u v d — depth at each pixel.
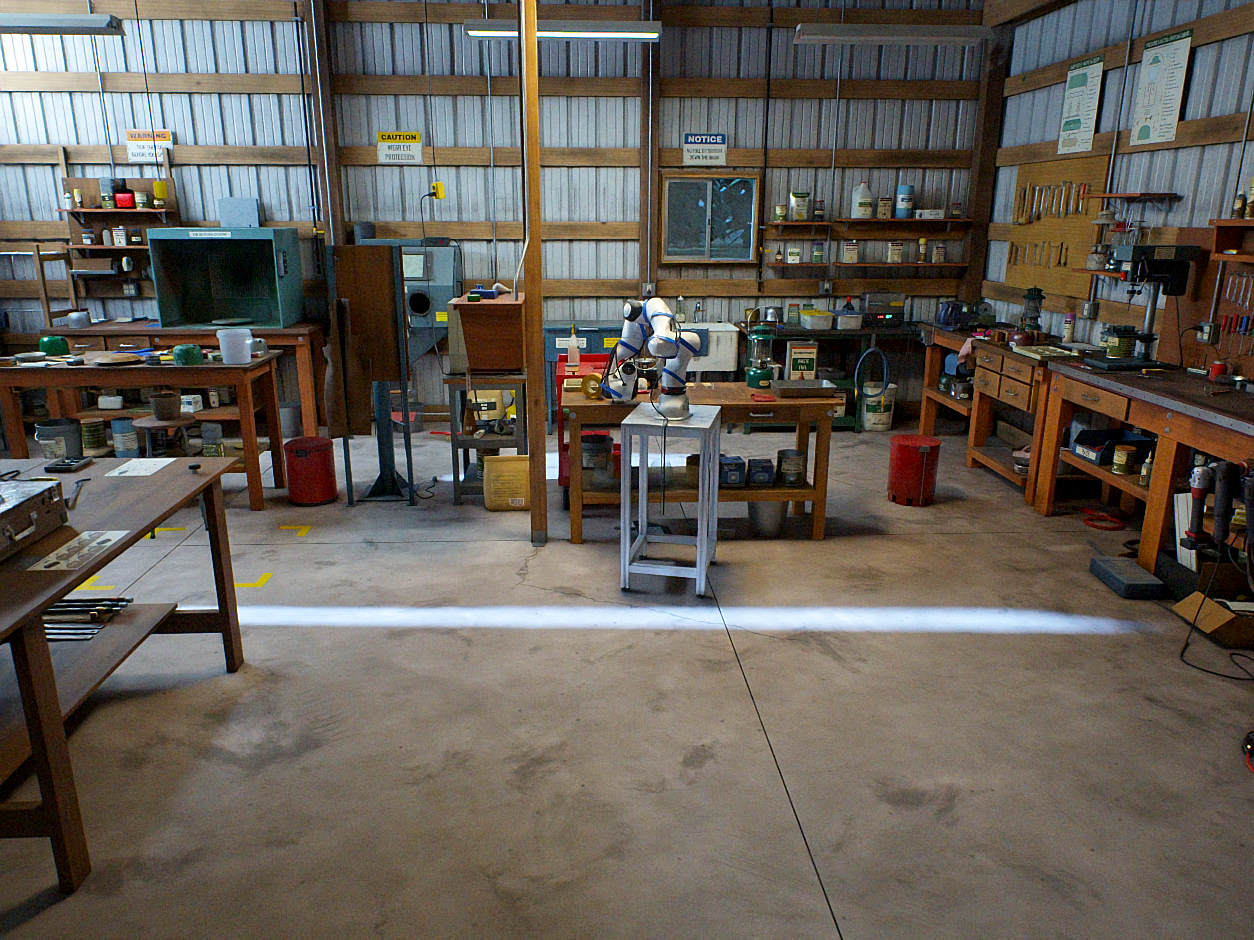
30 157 7.140
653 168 7.271
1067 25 6.376
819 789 2.880
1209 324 4.835
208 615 3.557
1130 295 4.986
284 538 5.078
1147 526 4.485
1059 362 5.268
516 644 3.840
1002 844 2.631
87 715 3.293
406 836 2.659
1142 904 2.404
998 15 6.941
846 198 7.587
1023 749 3.097
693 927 2.323
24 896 2.423
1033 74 6.775
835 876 2.503
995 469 6.056
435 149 7.278
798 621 4.062
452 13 7.008
